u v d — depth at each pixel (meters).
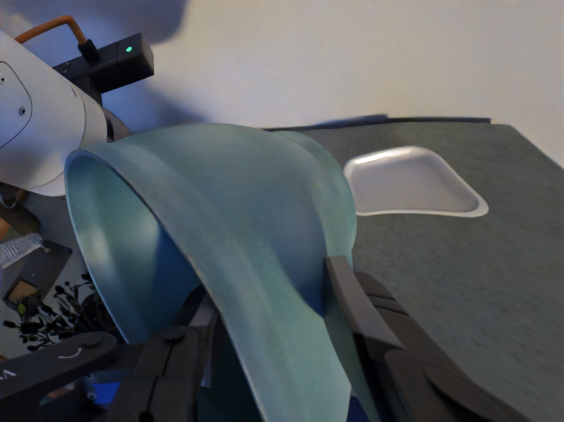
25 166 0.193
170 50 0.493
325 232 0.094
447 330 0.230
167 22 0.464
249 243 0.088
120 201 0.213
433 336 0.230
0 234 0.603
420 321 0.236
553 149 0.315
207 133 0.133
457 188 0.271
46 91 0.191
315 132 0.444
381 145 0.353
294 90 0.437
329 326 0.071
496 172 0.280
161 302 0.204
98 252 0.216
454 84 0.303
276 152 0.120
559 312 0.224
